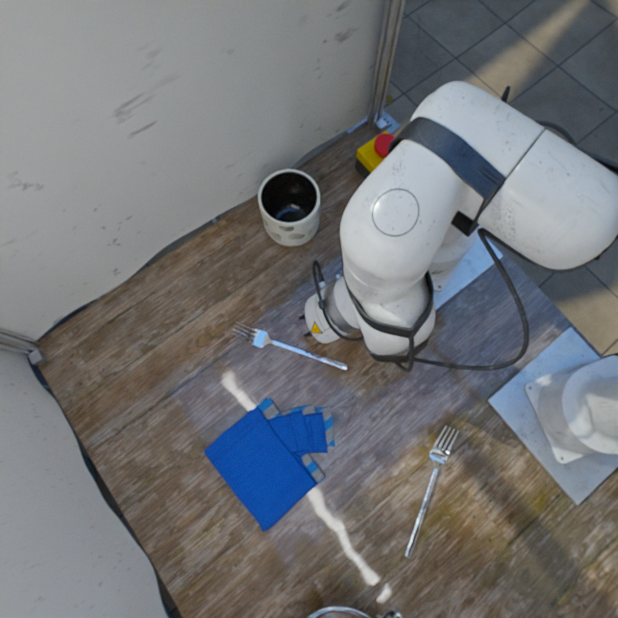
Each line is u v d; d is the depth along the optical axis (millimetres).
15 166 441
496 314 713
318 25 562
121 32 404
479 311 714
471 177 285
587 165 279
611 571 604
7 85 385
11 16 354
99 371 683
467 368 436
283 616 584
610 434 550
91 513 574
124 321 707
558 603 592
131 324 706
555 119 1813
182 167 607
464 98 293
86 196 537
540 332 704
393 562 604
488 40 1941
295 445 639
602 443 571
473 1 2008
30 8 355
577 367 632
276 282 729
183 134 559
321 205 772
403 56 1910
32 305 633
